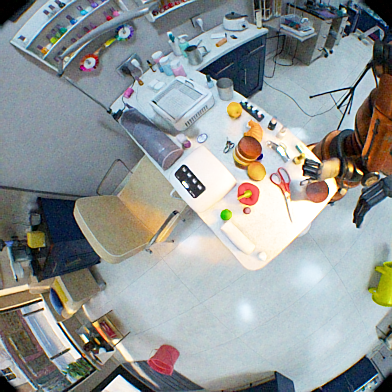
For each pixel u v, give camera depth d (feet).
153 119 2.294
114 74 2.134
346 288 2.994
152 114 2.311
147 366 4.658
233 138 1.926
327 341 2.792
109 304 5.342
